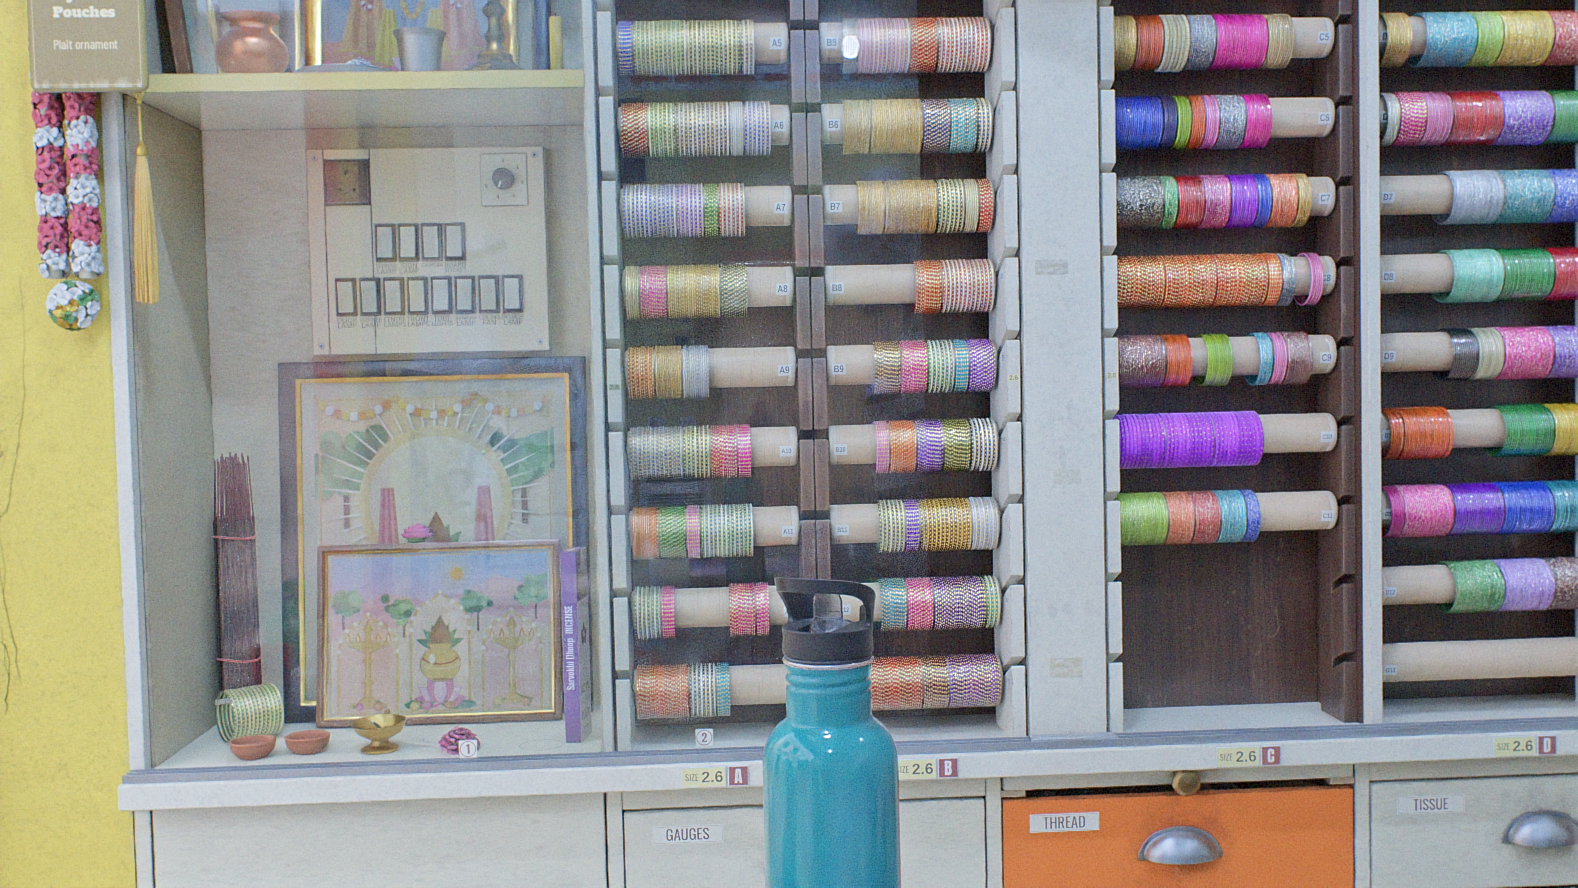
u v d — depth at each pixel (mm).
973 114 1752
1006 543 1761
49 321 1670
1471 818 1787
